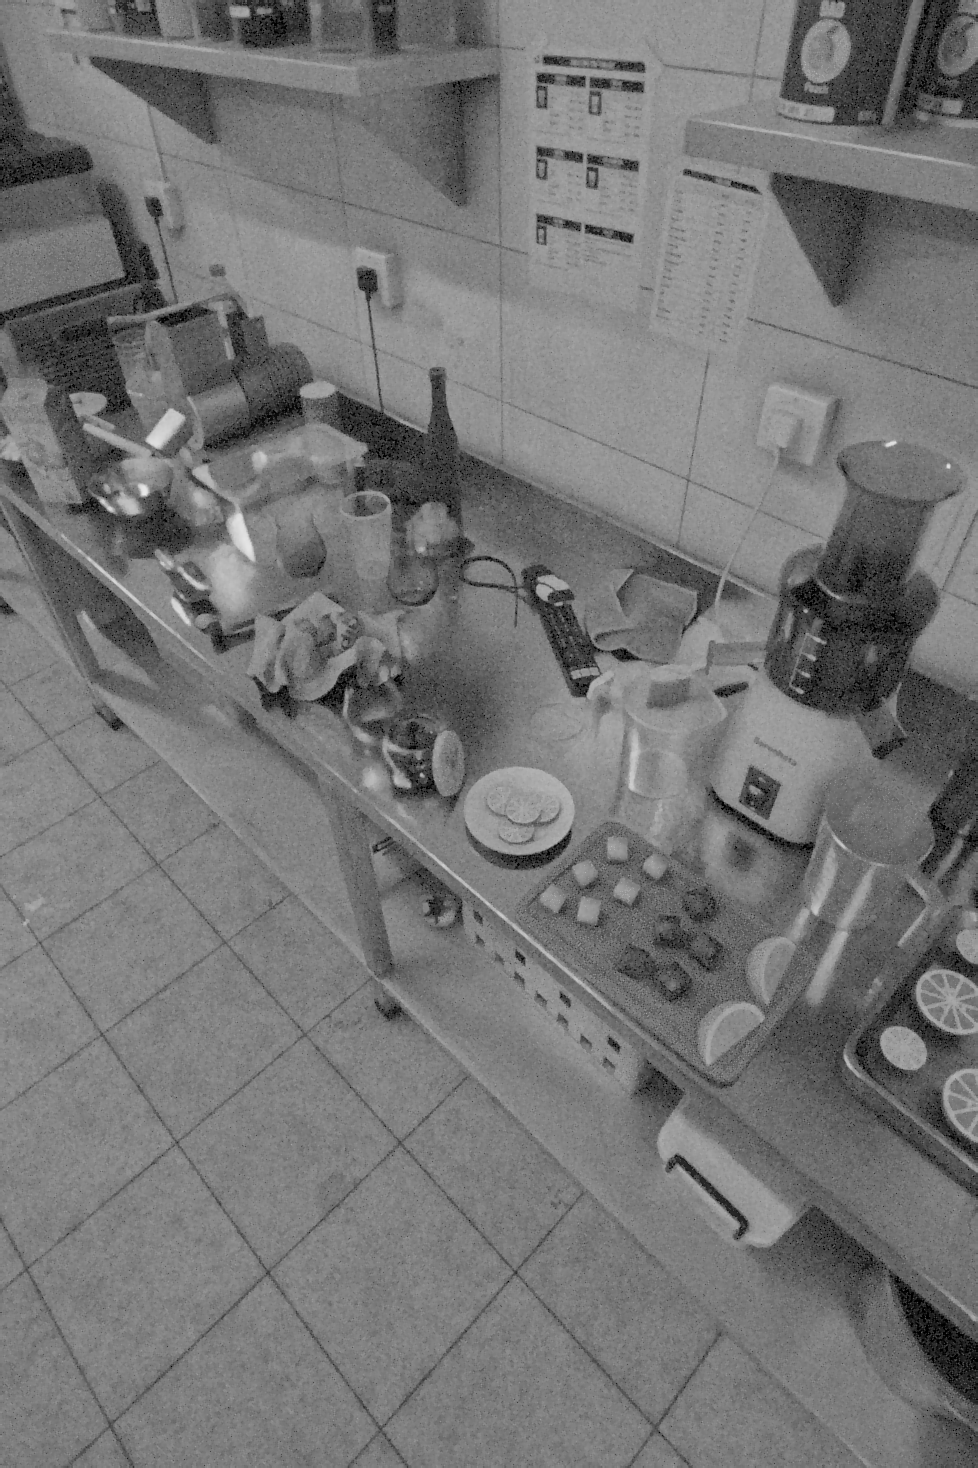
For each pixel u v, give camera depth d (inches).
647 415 49.22
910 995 34.80
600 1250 55.66
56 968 70.88
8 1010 68.23
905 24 24.94
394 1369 51.20
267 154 61.24
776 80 34.87
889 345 37.39
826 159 26.63
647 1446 48.35
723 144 28.69
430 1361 51.47
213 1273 54.97
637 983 35.07
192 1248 56.02
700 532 51.03
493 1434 48.88
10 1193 58.47
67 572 93.30
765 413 42.28
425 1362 51.44
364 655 48.05
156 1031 66.88
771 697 37.14
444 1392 50.35
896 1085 32.21
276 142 59.82
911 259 34.88
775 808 39.33
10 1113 62.39
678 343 45.16
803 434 41.38
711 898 36.81
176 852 79.28
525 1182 58.72
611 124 41.16
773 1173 47.40
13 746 89.37
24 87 82.55
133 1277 54.81
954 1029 32.51
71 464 62.16
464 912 61.48
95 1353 51.83
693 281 42.57
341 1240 56.30
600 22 38.81
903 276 35.46
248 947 72.11
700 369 45.04
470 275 53.33
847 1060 32.18
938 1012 33.02
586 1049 57.26
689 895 36.94
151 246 81.04
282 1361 51.54
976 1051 33.07
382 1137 61.00
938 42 27.23
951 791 39.90
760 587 49.94
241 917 74.21
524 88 43.51
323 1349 51.97
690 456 48.57
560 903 37.06
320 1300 53.84
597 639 51.25
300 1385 50.67
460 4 43.48
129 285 81.30
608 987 34.96
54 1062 65.15
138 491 64.15
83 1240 56.37
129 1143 60.85
